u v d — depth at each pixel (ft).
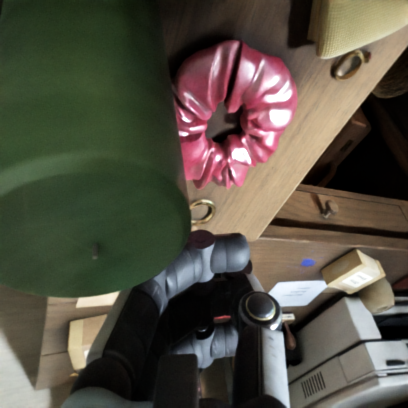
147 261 0.400
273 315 0.657
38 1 0.367
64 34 0.338
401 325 3.000
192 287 0.741
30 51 0.329
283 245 1.935
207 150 0.807
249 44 0.693
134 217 0.335
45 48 0.327
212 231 1.178
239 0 0.627
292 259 2.102
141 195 0.310
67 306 1.813
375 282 2.481
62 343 2.126
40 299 2.934
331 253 2.166
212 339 0.776
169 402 0.328
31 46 0.332
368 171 4.274
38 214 0.298
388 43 0.785
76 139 0.274
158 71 0.399
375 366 2.447
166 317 0.665
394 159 3.987
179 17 0.621
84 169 0.271
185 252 0.666
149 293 0.572
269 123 0.763
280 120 0.770
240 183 0.898
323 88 0.827
